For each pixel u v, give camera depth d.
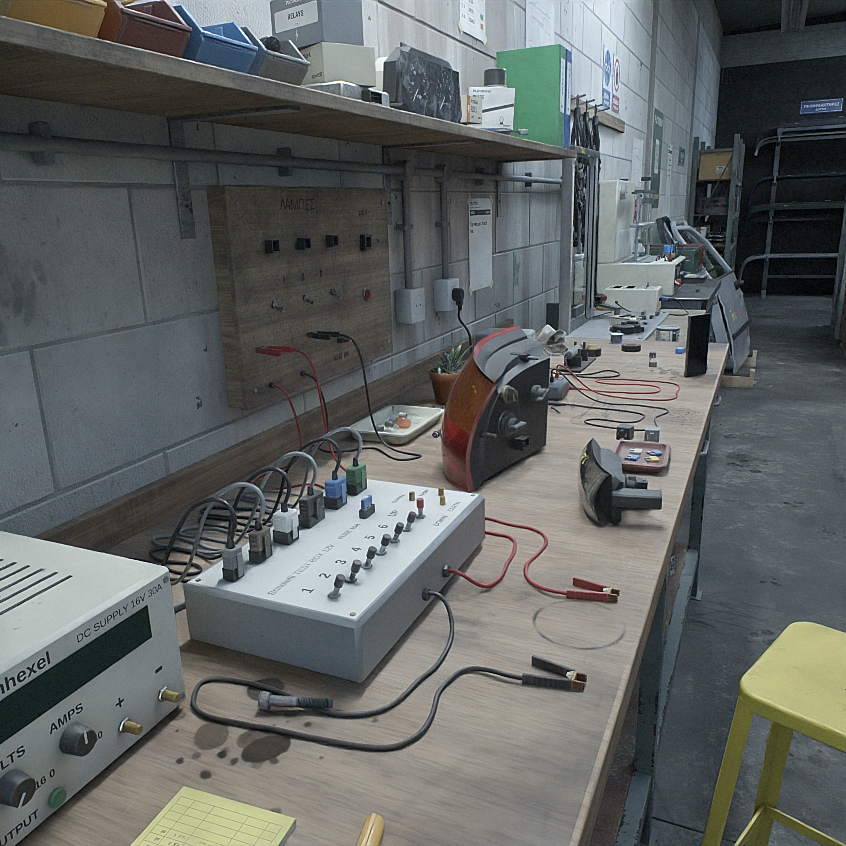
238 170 1.272
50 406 0.974
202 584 0.792
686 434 1.494
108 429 1.064
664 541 1.028
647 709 1.528
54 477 0.992
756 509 3.348
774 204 10.123
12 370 0.919
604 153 3.944
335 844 0.554
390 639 0.776
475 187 2.287
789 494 3.505
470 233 2.273
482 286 2.411
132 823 0.580
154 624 0.661
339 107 1.102
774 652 1.193
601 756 0.633
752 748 1.898
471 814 0.577
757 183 10.060
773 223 10.565
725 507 3.380
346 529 0.917
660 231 5.708
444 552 0.896
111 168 1.030
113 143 0.994
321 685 0.740
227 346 1.266
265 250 1.276
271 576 0.805
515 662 0.766
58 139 0.918
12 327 0.915
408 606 0.811
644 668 1.507
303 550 0.864
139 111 1.043
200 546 1.059
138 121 1.066
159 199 1.113
